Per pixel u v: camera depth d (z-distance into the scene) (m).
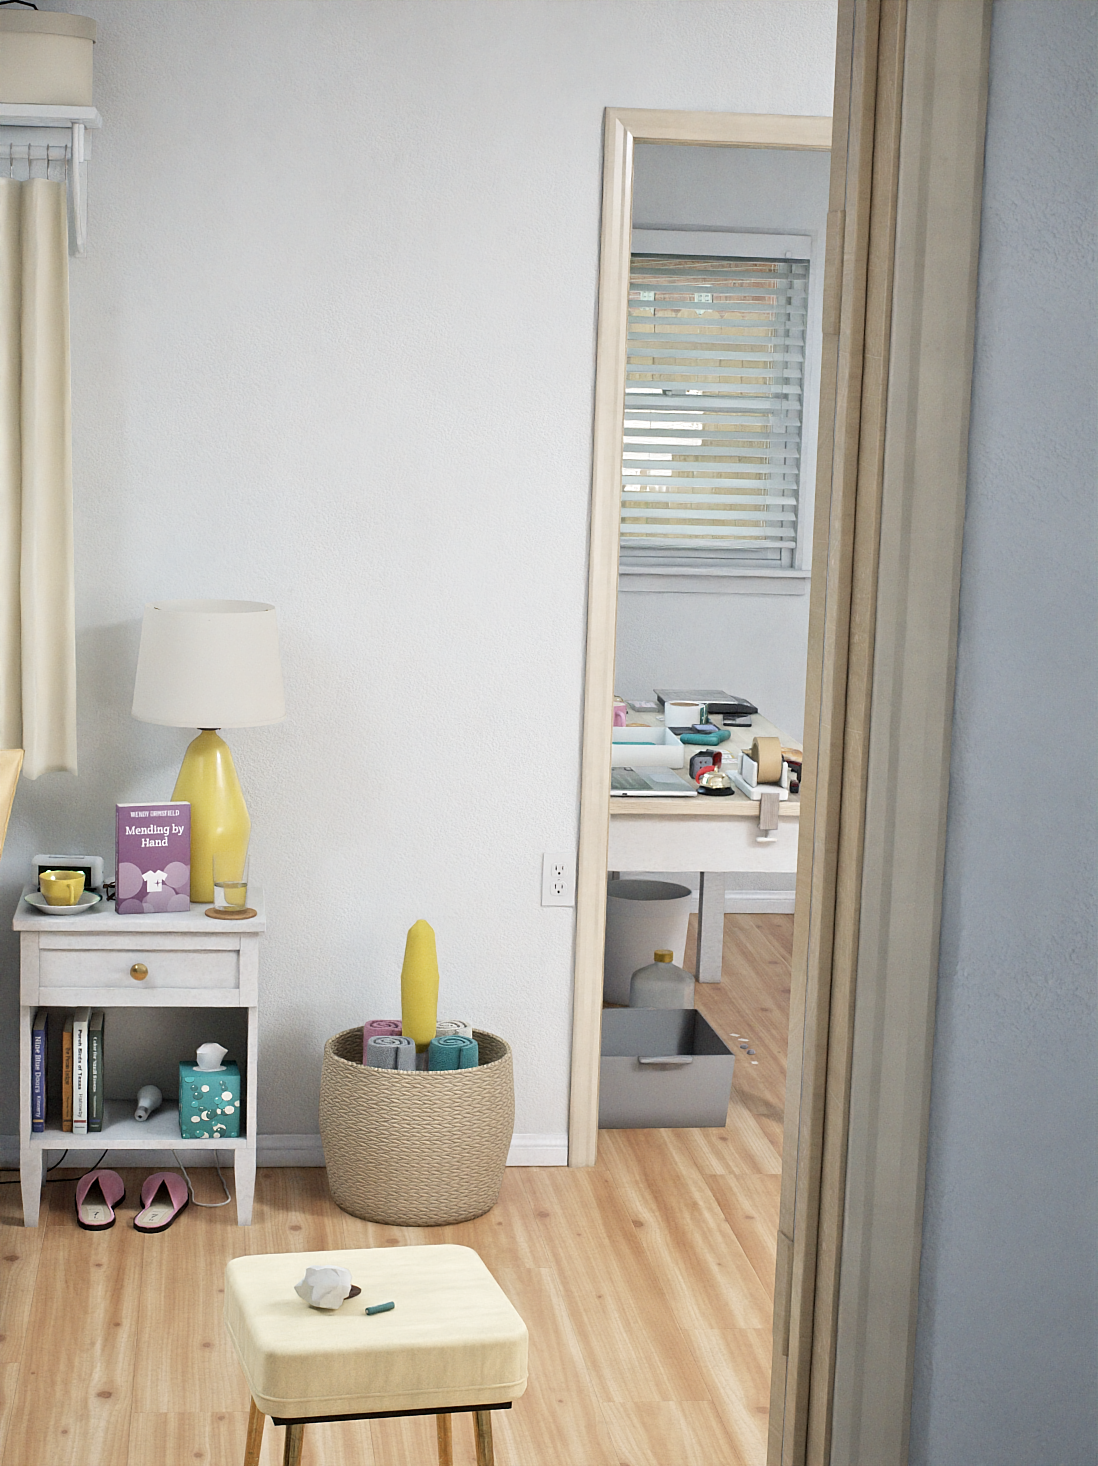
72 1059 5.199
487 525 5.438
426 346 5.365
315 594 5.419
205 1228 5.214
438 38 5.269
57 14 4.902
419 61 5.272
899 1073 1.907
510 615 5.473
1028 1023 1.926
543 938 5.592
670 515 7.912
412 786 5.507
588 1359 4.623
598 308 5.386
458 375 5.382
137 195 5.250
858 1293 1.934
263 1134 5.589
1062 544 1.872
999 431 1.853
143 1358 4.558
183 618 5.085
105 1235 5.154
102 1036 5.237
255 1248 5.113
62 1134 5.192
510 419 5.408
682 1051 6.336
